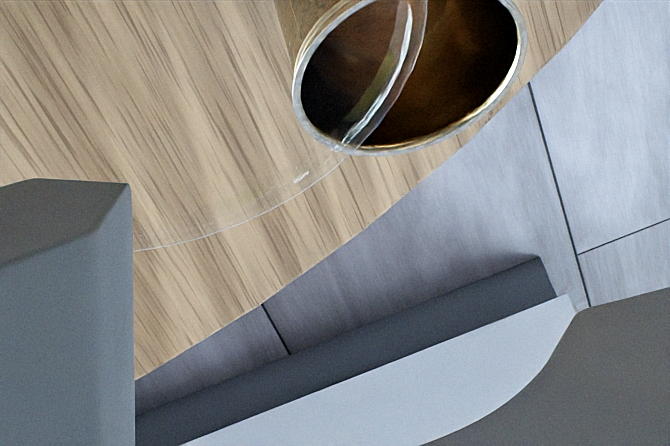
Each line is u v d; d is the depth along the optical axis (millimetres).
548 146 1696
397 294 1818
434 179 1688
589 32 1585
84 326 194
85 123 414
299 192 454
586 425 153
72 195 205
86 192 207
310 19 346
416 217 1727
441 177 1689
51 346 188
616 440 151
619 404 157
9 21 384
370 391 1733
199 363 1819
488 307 1817
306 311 1799
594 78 1636
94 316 195
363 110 375
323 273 1757
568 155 1715
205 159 435
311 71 372
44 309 185
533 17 427
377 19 389
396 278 1796
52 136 415
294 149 441
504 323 1733
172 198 443
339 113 371
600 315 179
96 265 194
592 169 1742
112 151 424
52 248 184
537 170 1720
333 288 1780
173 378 1828
